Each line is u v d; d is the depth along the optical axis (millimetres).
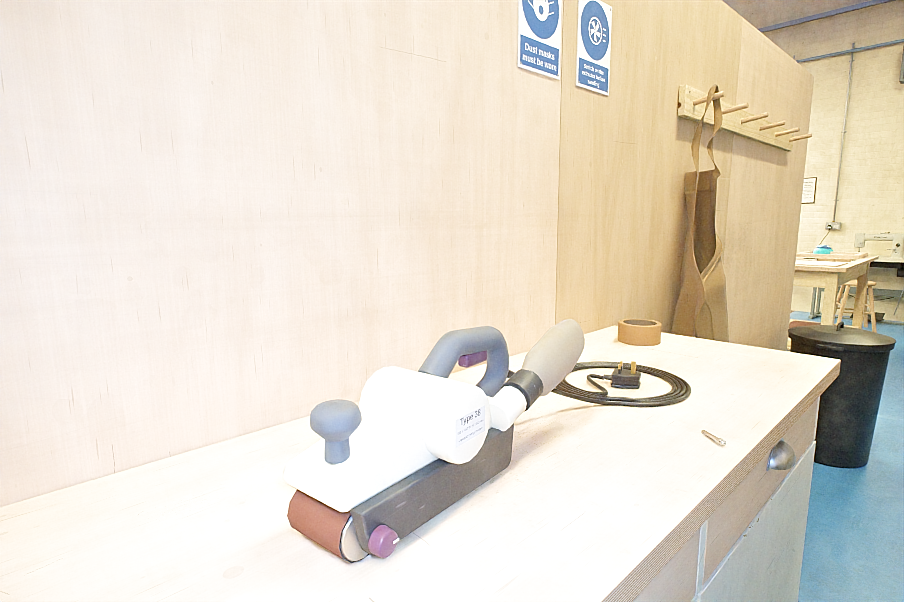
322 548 466
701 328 1604
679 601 608
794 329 2577
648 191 1501
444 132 922
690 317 1564
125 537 486
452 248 968
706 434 694
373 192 829
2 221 519
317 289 778
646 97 1430
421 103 878
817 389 924
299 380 774
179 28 611
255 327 717
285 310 745
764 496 846
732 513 725
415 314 921
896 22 5558
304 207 748
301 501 466
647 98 1435
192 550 465
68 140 549
